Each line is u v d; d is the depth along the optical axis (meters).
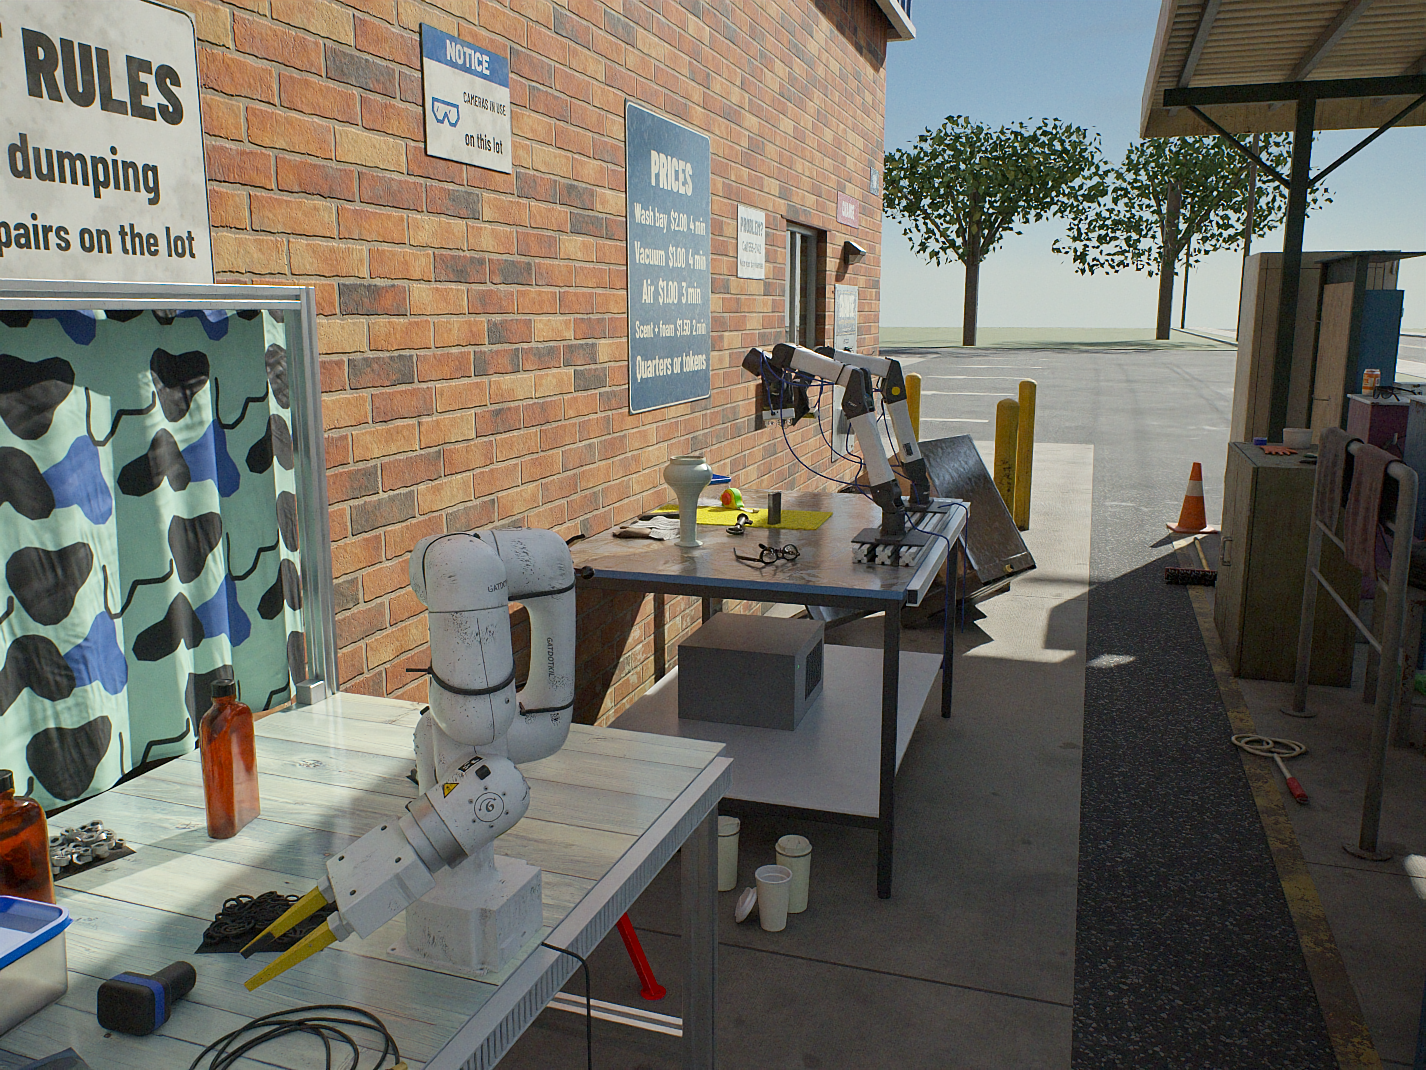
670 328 4.128
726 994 2.492
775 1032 2.361
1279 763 3.693
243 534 2.010
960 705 4.311
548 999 1.282
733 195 4.747
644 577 2.927
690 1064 1.990
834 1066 2.254
